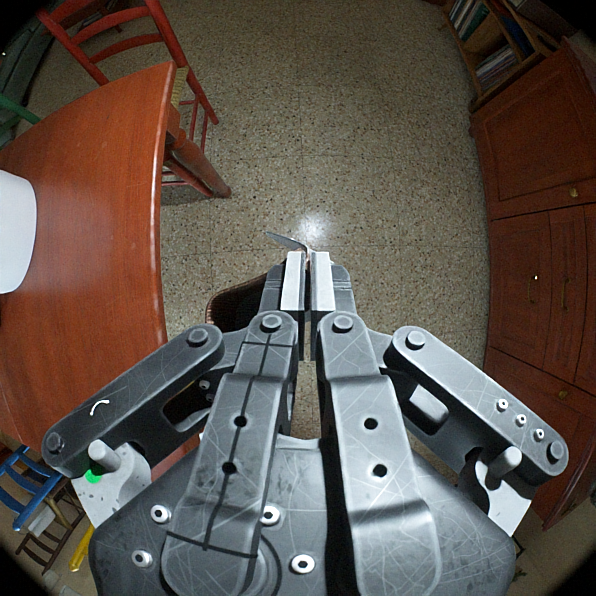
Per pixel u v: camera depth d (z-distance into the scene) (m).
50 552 0.561
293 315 0.078
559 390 0.592
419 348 0.063
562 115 0.425
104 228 0.353
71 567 0.253
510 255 0.896
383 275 1.129
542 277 0.713
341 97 1.033
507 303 0.936
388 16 0.949
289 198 1.089
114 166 0.342
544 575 0.396
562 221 0.576
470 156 1.067
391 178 1.082
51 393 0.386
